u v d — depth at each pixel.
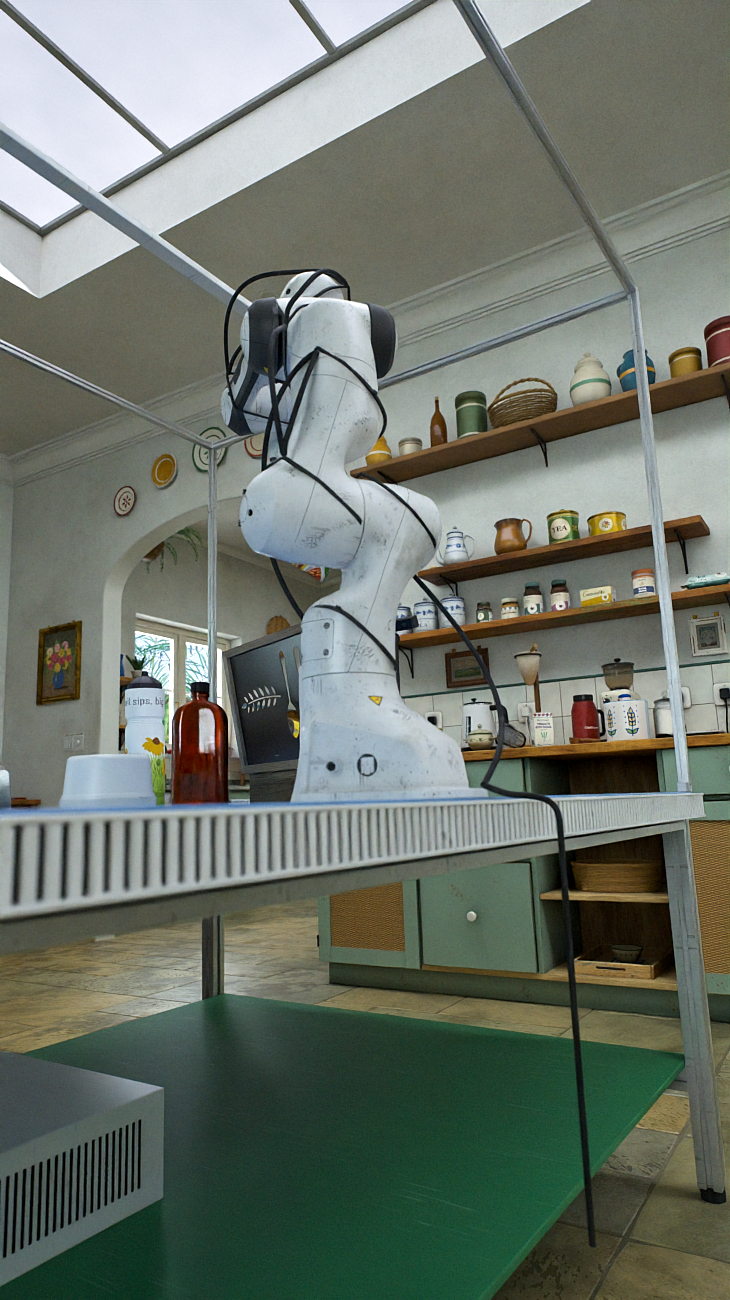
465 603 3.738
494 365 3.829
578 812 0.973
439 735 0.874
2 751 5.386
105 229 3.666
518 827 0.822
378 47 2.950
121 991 3.329
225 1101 1.367
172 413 4.892
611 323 3.551
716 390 3.211
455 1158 1.117
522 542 3.491
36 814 0.411
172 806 0.487
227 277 3.760
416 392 4.041
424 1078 1.446
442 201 3.332
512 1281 1.228
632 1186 1.512
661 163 3.172
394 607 0.953
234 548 7.643
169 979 3.534
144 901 0.473
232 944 4.394
